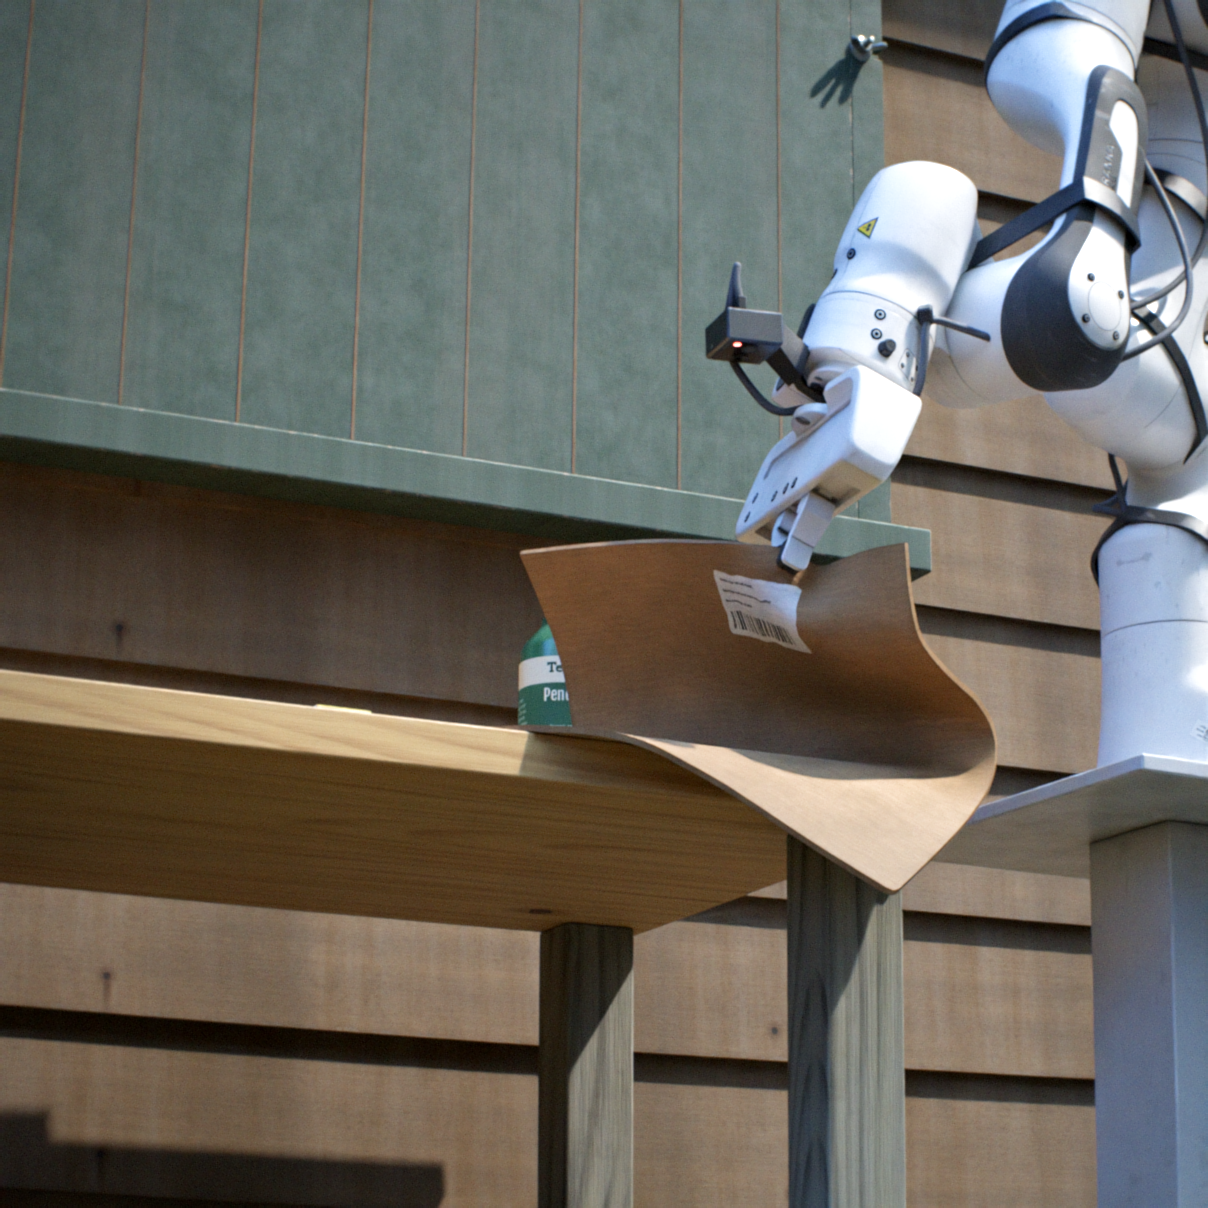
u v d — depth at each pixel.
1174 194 2.306
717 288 2.667
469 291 2.550
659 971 2.552
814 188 2.741
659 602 2.070
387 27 2.570
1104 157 2.090
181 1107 2.330
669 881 2.211
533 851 2.101
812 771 1.932
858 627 1.965
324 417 2.461
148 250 2.420
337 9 2.551
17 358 2.346
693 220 2.672
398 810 1.969
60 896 2.324
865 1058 1.967
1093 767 2.802
